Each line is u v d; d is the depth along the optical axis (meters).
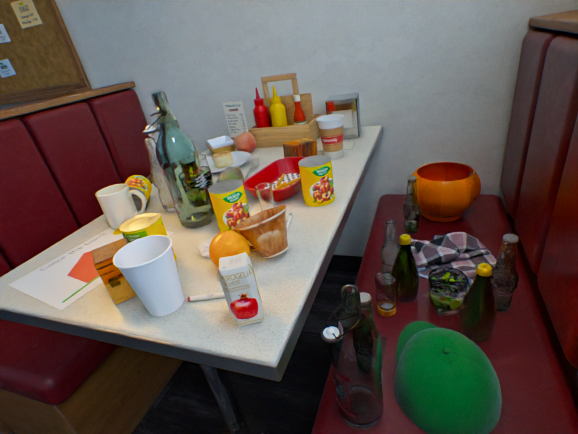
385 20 1.179
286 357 0.468
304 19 1.261
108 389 1.083
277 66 1.379
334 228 0.713
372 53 1.243
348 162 1.039
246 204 0.750
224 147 1.299
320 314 1.543
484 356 0.624
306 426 1.107
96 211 1.451
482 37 1.114
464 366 0.602
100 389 1.055
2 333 1.039
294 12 1.260
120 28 1.525
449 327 0.799
